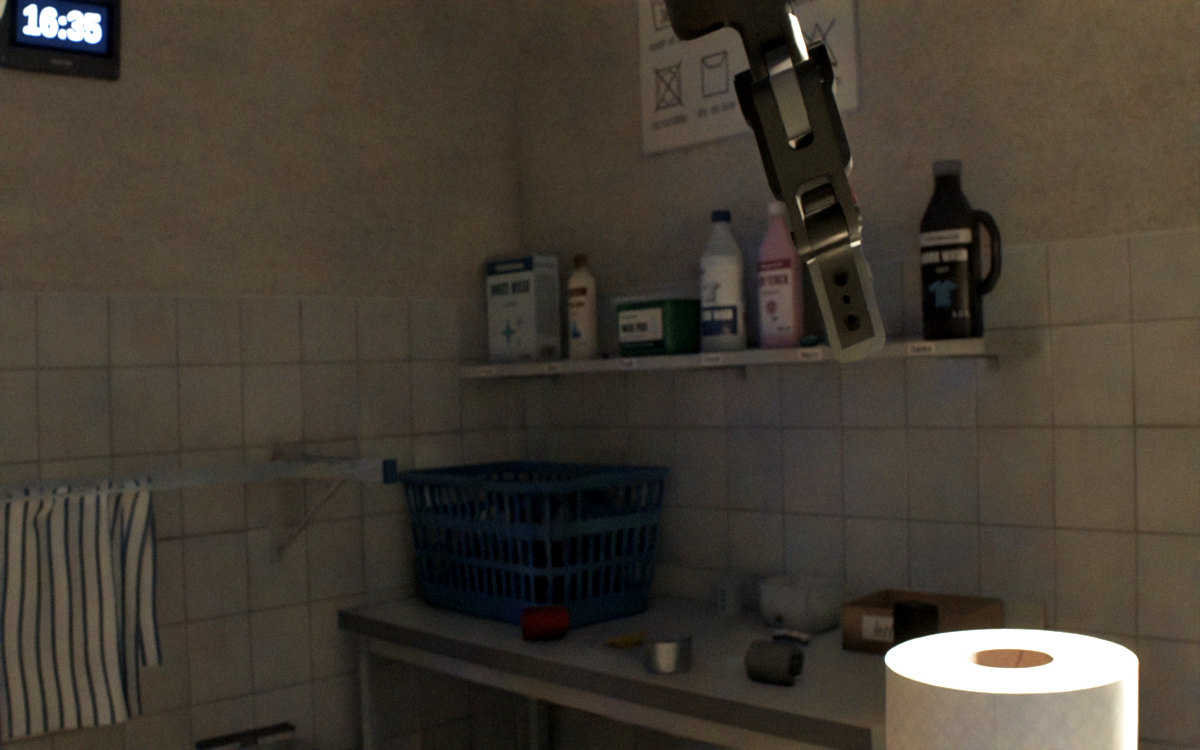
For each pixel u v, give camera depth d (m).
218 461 2.420
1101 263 1.910
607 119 2.804
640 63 2.712
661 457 2.680
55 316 2.177
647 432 2.711
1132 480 1.874
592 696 2.031
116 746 2.234
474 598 2.449
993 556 2.069
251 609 2.463
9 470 2.105
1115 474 1.896
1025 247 2.016
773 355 2.138
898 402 2.216
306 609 2.559
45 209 2.172
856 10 2.270
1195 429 1.792
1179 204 1.812
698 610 2.435
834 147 0.409
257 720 2.462
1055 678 0.502
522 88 3.035
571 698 2.071
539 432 2.992
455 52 2.907
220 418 2.426
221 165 2.447
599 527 2.329
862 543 2.280
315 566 2.579
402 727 2.731
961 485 2.117
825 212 0.422
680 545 2.639
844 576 2.314
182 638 2.347
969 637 0.593
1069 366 1.957
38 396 2.151
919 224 2.183
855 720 1.601
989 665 0.566
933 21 2.148
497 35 3.006
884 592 2.129
